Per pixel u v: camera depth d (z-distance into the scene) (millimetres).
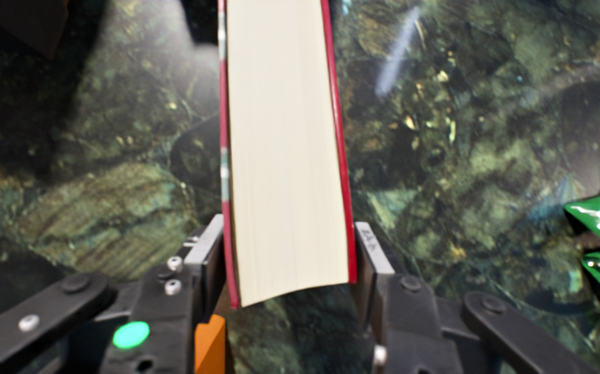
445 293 303
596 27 354
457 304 75
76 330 61
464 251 309
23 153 293
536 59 343
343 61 328
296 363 285
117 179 296
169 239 292
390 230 307
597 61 348
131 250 288
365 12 337
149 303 61
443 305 74
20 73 303
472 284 306
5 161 291
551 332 305
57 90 303
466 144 325
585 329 307
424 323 61
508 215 318
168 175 300
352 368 288
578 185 327
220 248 93
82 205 291
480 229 314
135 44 315
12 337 50
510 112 333
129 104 306
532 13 351
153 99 308
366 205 309
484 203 317
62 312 57
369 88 326
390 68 330
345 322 293
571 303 310
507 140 328
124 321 64
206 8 325
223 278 100
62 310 57
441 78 333
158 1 322
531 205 321
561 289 311
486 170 322
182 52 317
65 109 301
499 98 334
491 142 327
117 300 67
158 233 292
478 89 334
